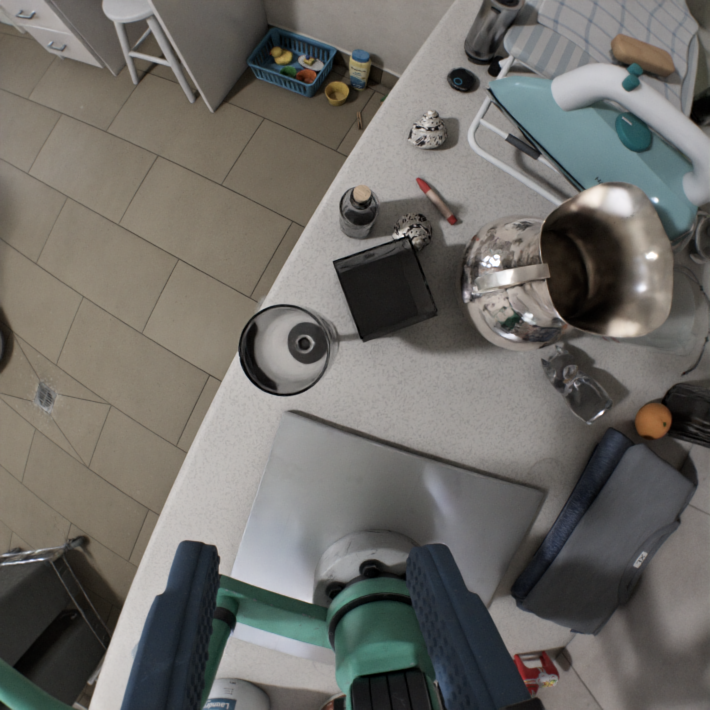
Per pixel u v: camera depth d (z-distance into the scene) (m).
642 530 0.402
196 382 1.316
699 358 0.458
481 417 0.444
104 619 1.328
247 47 1.188
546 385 0.446
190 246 1.298
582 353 0.447
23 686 0.128
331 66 1.267
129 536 1.322
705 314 0.456
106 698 0.436
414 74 0.426
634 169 0.297
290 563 0.426
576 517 0.409
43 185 1.256
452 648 0.073
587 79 0.255
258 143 1.295
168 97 1.270
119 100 1.259
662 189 0.295
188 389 1.315
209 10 0.880
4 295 1.263
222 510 0.434
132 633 0.434
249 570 0.424
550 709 0.397
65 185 1.262
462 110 0.431
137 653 0.059
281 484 0.422
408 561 0.110
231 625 0.299
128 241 1.286
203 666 0.070
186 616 0.072
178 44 0.875
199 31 0.912
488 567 0.437
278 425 0.434
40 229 1.263
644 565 0.411
